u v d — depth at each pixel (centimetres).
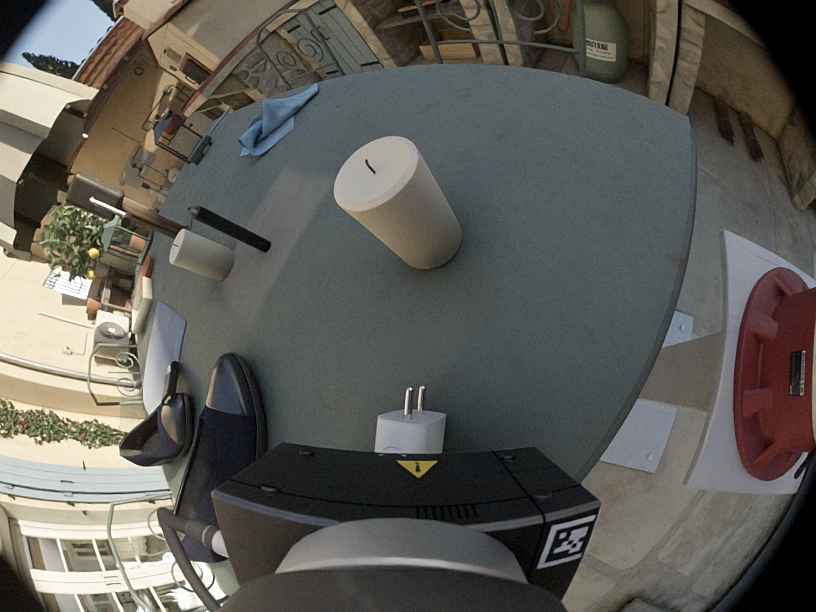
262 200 34.4
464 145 20.1
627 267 12.3
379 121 26.4
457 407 15.8
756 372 6.9
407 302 19.3
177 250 26.6
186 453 31.2
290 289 25.9
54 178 20.3
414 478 7.8
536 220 15.9
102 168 259.5
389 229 13.7
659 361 31.4
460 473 8.0
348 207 12.5
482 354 15.9
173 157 365.2
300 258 26.3
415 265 18.5
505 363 15.1
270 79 156.7
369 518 5.5
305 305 24.3
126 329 268.2
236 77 140.9
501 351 15.3
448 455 9.7
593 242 13.7
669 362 27.6
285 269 27.1
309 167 30.4
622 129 13.2
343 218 24.7
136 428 30.4
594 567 43.2
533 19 28.4
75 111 19.5
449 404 16.1
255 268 30.3
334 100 33.6
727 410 8.7
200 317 36.1
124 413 219.6
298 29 121.7
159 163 349.2
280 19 108.1
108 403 65.7
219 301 33.6
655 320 10.8
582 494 5.2
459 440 15.1
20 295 132.8
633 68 66.5
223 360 24.0
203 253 29.5
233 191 42.0
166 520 6.0
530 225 16.1
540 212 15.9
